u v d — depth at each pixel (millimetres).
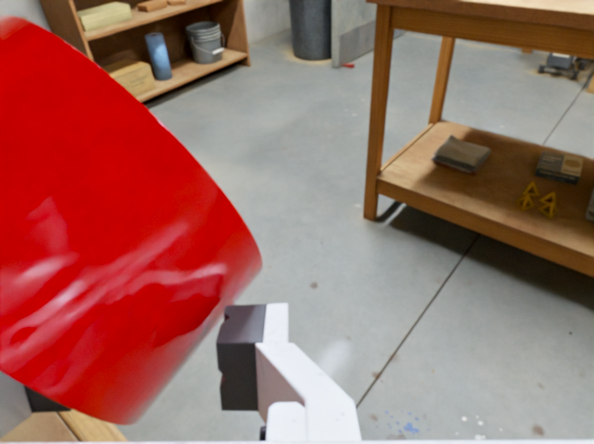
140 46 2877
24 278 68
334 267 1567
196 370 1272
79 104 75
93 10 2393
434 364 1243
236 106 2705
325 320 1386
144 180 78
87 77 77
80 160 73
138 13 2595
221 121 2553
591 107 2418
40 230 70
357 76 2974
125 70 2591
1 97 73
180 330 91
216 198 87
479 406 1140
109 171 75
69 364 73
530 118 2360
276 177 2051
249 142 2333
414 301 1425
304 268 1572
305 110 2603
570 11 958
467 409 1136
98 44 2657
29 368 69
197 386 1232
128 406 88
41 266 70
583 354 1240
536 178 1548
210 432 1128
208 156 2242
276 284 1519
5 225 68
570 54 1026
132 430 1144
